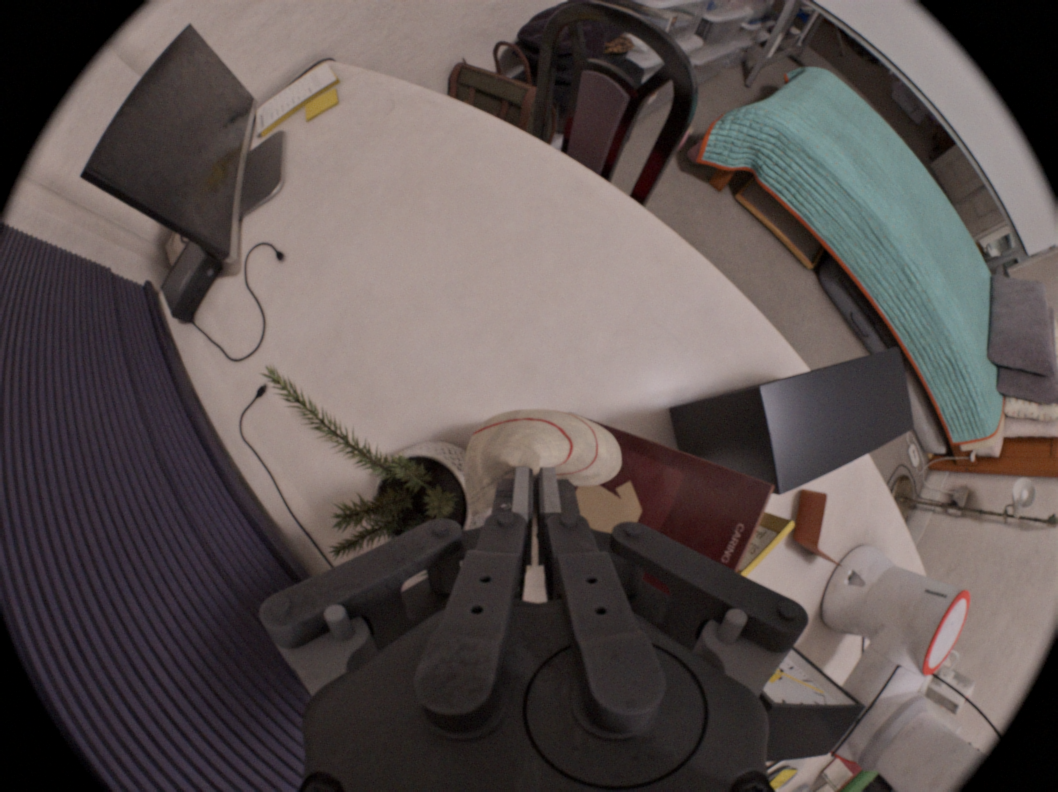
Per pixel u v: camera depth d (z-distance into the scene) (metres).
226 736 0.118
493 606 0.061
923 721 0.102
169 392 0.340
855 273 0.927
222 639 0.191
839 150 0.660
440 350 0.409
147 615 0.137
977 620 0.402
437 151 0.427
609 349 0.401
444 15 0.566
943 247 0.619
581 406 0.399
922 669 0.154
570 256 0.409
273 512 0.409
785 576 0.376
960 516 0.781
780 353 0.392
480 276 0.412
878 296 0.892
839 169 0.688
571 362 0.402
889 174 0.643
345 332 0.416
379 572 0.074
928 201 0.630
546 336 0.405
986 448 0.673
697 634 0.072
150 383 0.310
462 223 0.418
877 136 0.652
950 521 0.834
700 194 1.254
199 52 0.175
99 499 0.149
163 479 0.247
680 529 0.240
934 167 1.152
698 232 1.245
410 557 0.081
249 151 0.456
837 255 0.948
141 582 0.151
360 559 0.078
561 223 0.412
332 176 0.434
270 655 0.223
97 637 0.075
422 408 0.407
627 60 0.807
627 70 0.819
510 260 0.412
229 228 0.361
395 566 0.077
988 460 0.682
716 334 0.397
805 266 1.219
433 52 0.686
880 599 0.268
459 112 0.431
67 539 0.092
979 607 0.427
